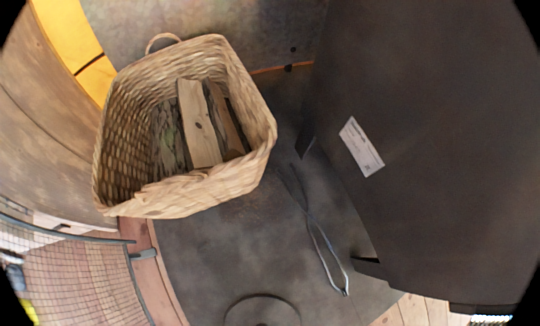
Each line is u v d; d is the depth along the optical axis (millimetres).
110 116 267
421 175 137
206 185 235
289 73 661
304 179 463
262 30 444
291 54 575
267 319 284
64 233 125
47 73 130
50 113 165
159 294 297
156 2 236
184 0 269
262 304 305
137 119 398
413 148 141
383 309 291
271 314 292
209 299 310
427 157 125
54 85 168
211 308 298
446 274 98
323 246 385
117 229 353
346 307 307
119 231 357
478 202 70
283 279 346
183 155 346
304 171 473
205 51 399
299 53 583
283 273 353
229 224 401
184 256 354
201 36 359
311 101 312
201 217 403
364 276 345
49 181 150
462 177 88
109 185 218
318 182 461
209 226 394
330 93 249
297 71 671
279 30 464
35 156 114
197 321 275
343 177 297
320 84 263
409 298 297
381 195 210
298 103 585
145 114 439
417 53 96
